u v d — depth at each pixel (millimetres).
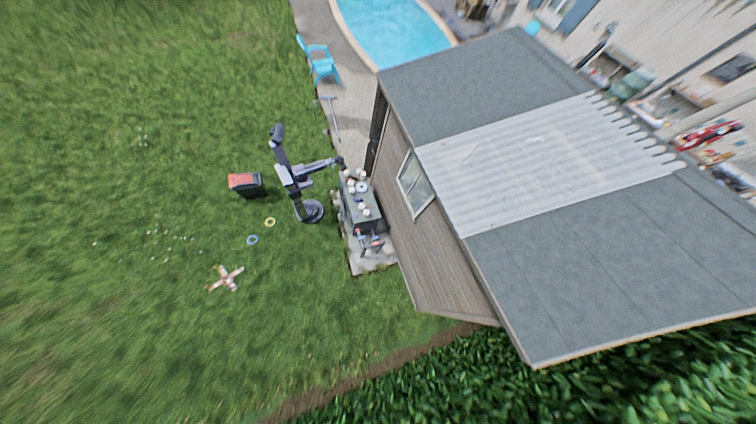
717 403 1212
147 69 4185
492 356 2293
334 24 6384
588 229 1313
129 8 4874
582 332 1121
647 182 1390
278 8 6173
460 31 7759
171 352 2357
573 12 6186
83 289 2497
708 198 1316
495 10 8259
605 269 1221
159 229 2899
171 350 2343
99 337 2320
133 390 2182
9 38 3940
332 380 2476
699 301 1135
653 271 1198
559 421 1302
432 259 2153
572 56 6414
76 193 2953
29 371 2167
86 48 4141
